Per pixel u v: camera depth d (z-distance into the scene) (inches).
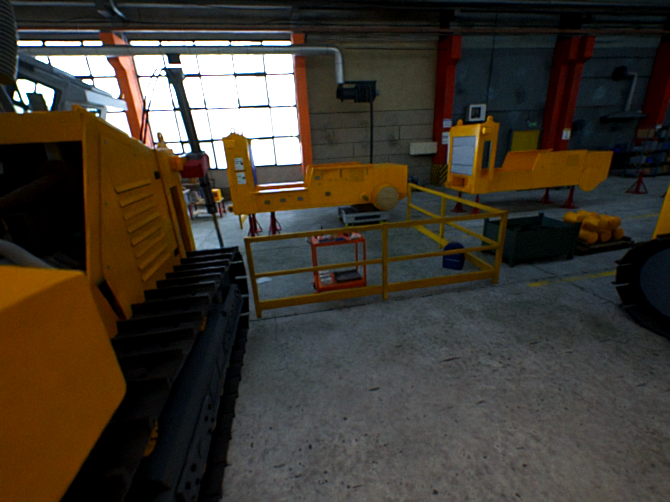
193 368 79.86
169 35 408.98
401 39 464.42
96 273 71.12
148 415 44.53
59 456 28.59
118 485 37.23
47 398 27.98
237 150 243.27
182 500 56.58
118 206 82.63
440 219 152.98
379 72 473.15
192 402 71.39
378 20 449.75
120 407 49.03
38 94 72.87
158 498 53.71
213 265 111.55
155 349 64.29
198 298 81.15
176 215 136.80
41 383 27.53
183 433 64.13
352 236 163.06
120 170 85.71
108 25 382.91
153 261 99.81
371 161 464.43
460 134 304.57
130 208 88.88
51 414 28.22
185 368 78.82
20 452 24.83
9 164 79.39
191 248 139.02
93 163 74.63
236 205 257.16
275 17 392.56
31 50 346.18
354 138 498.93
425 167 538.43
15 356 25.33
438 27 468.16
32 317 27.36
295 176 501.05
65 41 391.16
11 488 23.78
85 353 33.53
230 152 242.78
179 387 72.75
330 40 446.39
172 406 67.55
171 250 115.85
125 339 64.92
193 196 371.91
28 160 85.50
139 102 416.46
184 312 73.83
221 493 74.02
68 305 31.82
